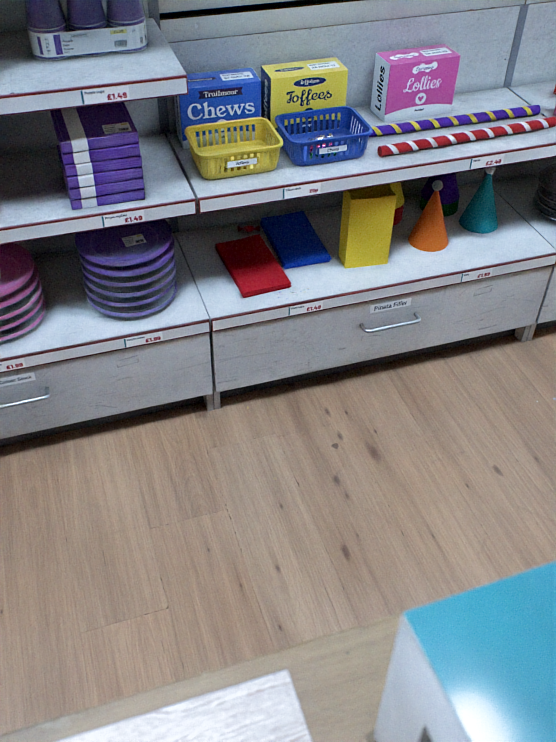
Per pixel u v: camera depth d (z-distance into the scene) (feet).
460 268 6.815
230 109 6.184
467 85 7.131
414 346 7.256
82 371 6.207
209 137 6.294
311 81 6.249
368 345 7.051
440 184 6.705
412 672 1.666
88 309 6.328
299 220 7.262
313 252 6.871
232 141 6.249
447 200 7.331
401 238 7.155
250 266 6.706
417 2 6.462
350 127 6.430
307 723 2.091
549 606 1.658
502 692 1.520
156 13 5.869
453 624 1.624
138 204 5.660
